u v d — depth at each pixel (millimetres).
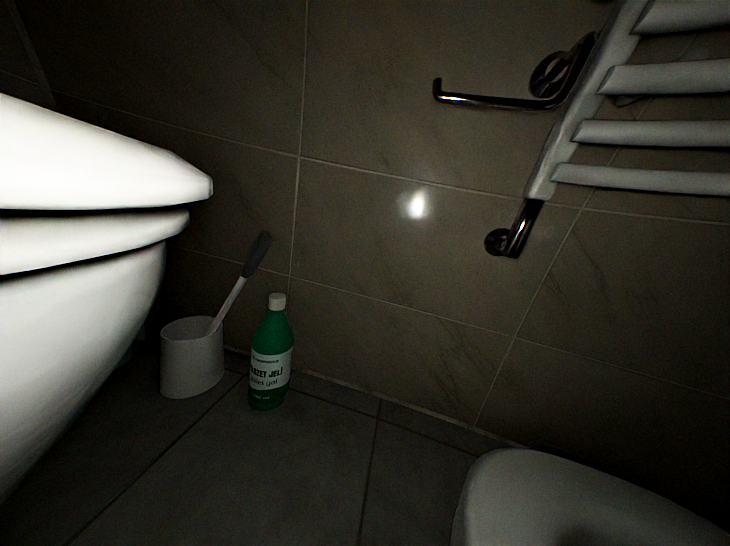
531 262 417
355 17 370
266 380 444
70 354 91
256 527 334
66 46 473
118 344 116
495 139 376
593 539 338
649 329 415
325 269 501
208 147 474
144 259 113
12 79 476
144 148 83
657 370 431
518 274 426
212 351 477
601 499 357
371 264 476
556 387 474
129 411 443
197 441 412
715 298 388
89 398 131
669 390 437
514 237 345
